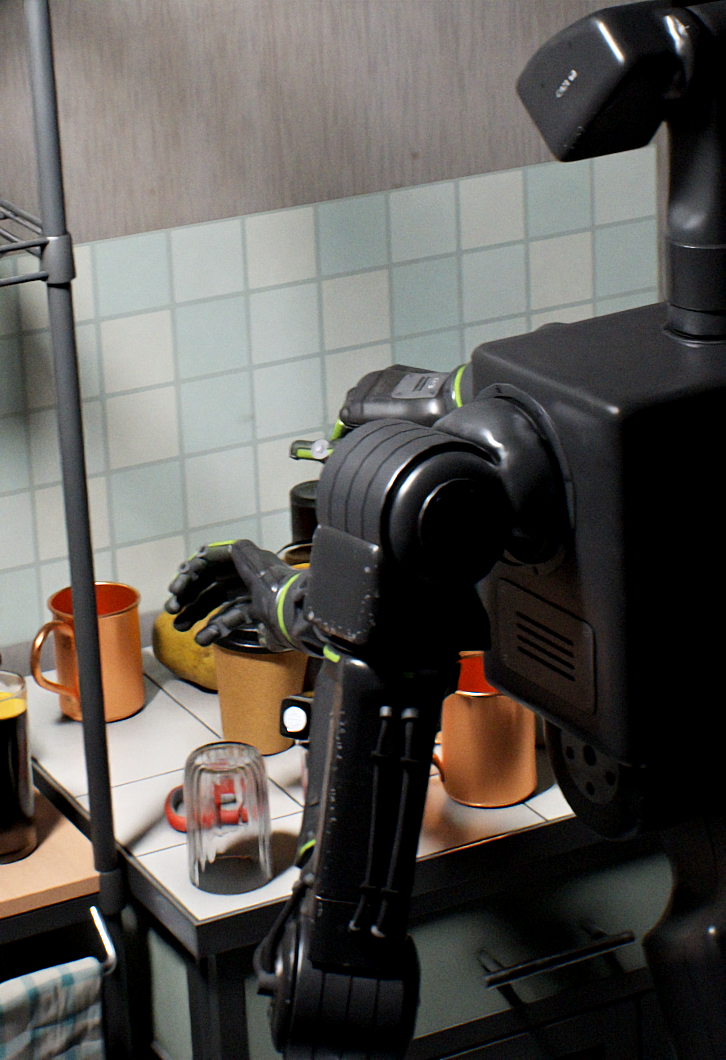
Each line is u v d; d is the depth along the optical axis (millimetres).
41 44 2142
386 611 1812
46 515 2693
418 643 1824
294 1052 1874
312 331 2770
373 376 2407
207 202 2692
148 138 2652
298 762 2491
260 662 2469
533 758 2398
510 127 2814
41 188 2174
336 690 1886
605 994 2428
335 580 1841
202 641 2297
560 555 1865
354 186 2755
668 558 1826
